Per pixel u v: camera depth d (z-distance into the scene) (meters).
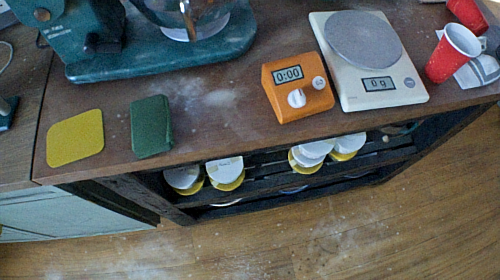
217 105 0.452
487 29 0.508
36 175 0.398
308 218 1.283
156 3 0.352
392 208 1.291
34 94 0.472
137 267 1.178
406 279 1.131
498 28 0.561
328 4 0.567
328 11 0.556
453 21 0.562
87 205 0.664
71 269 1.155
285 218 1.286
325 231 1.254
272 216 1.291
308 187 1.250
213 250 1.222
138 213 0.940
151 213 1.087
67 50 0.427
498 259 1.122
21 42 0.546
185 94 0.462
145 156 0.403
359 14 0.509
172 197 0.862
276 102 0.417
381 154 0.927
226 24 0.492
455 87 0.471
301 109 0.420
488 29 0.554
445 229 1.226
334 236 1.242
